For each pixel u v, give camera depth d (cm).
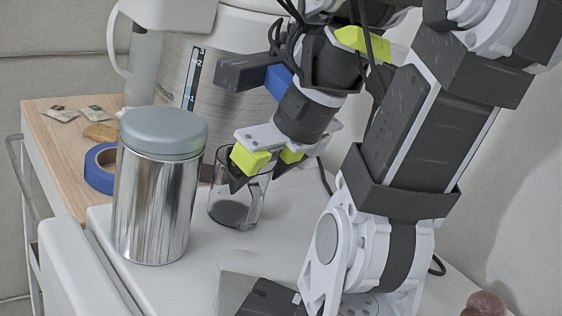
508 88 24.9
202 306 44.0
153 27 55.1
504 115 57.1
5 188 93.4
